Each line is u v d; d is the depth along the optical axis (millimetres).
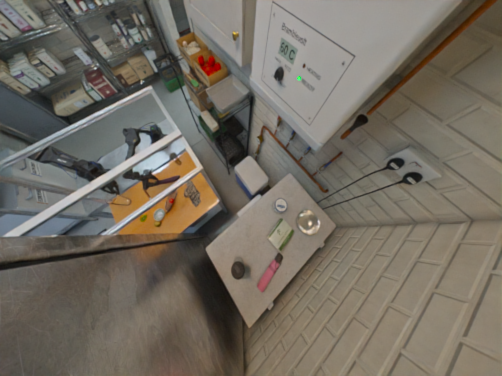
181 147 1272
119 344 270
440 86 369
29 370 174
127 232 977
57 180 1519
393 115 475
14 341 176
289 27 321
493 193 391
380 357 365
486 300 313
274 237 798
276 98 475
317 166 909
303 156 920
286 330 660
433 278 411
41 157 752
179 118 2230
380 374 342
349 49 256
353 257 710
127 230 981
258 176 1486
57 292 236
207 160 1979
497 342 266
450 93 362
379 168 603
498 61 295
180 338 406
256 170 1510
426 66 370
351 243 807
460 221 477
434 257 451
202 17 797
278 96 463
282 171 1336
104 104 2321
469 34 304
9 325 179
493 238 384
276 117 984
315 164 914
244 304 730
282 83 421
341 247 846
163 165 1240
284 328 678
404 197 583
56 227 1454
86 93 2015
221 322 674
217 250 815
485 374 252
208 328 554
